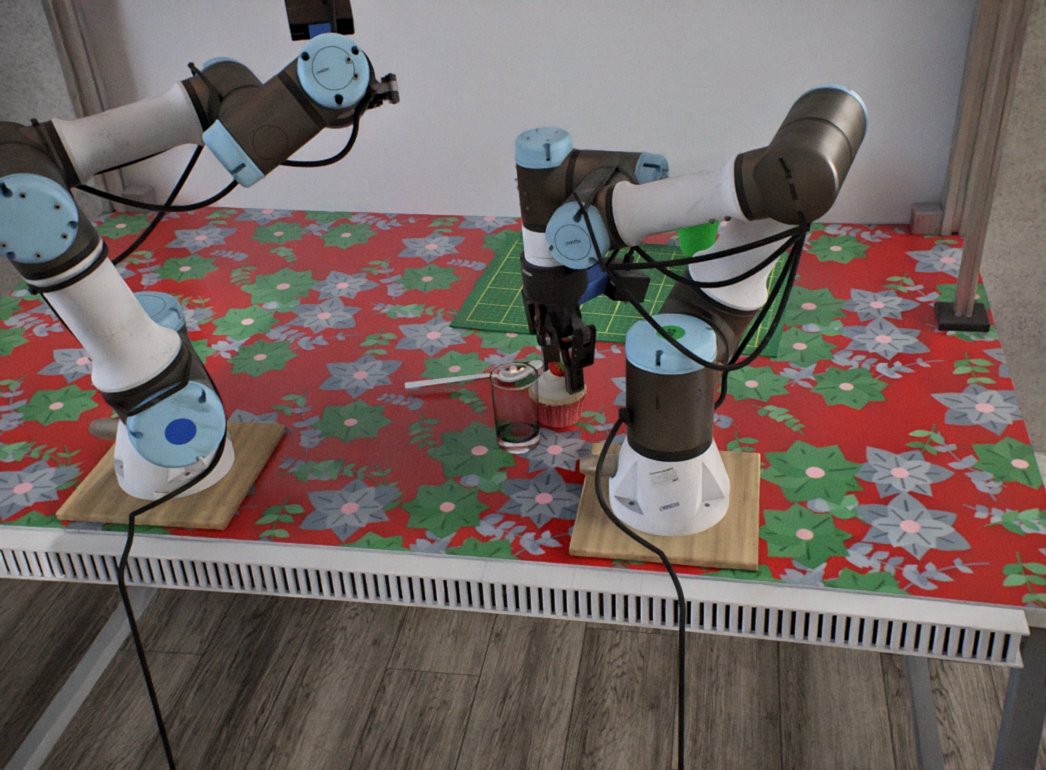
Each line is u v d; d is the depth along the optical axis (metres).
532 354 1.588
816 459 1.358
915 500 1.289
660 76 1.798
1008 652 1.145
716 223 1.768
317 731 2.167
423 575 1.232
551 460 1.383
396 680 2.256
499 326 1.652
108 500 1.350
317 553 1.271
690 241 1.779
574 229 1.143
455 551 1.256
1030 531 1.240
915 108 1.759
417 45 1.841
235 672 2.302
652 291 1.713
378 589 1.259
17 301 1.794
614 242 1.156
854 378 1.495
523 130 1.881
